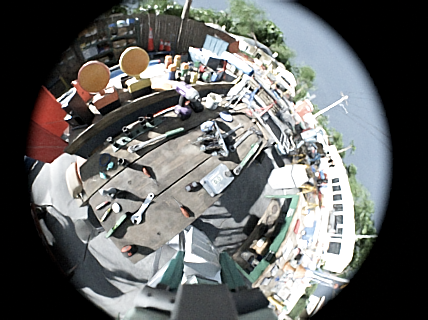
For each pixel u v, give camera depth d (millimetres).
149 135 497
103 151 357
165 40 1629
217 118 728
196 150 581
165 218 411
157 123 530
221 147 546
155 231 369
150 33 940
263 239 1070
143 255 291
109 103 316
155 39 1379
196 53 1869
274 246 689
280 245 645
